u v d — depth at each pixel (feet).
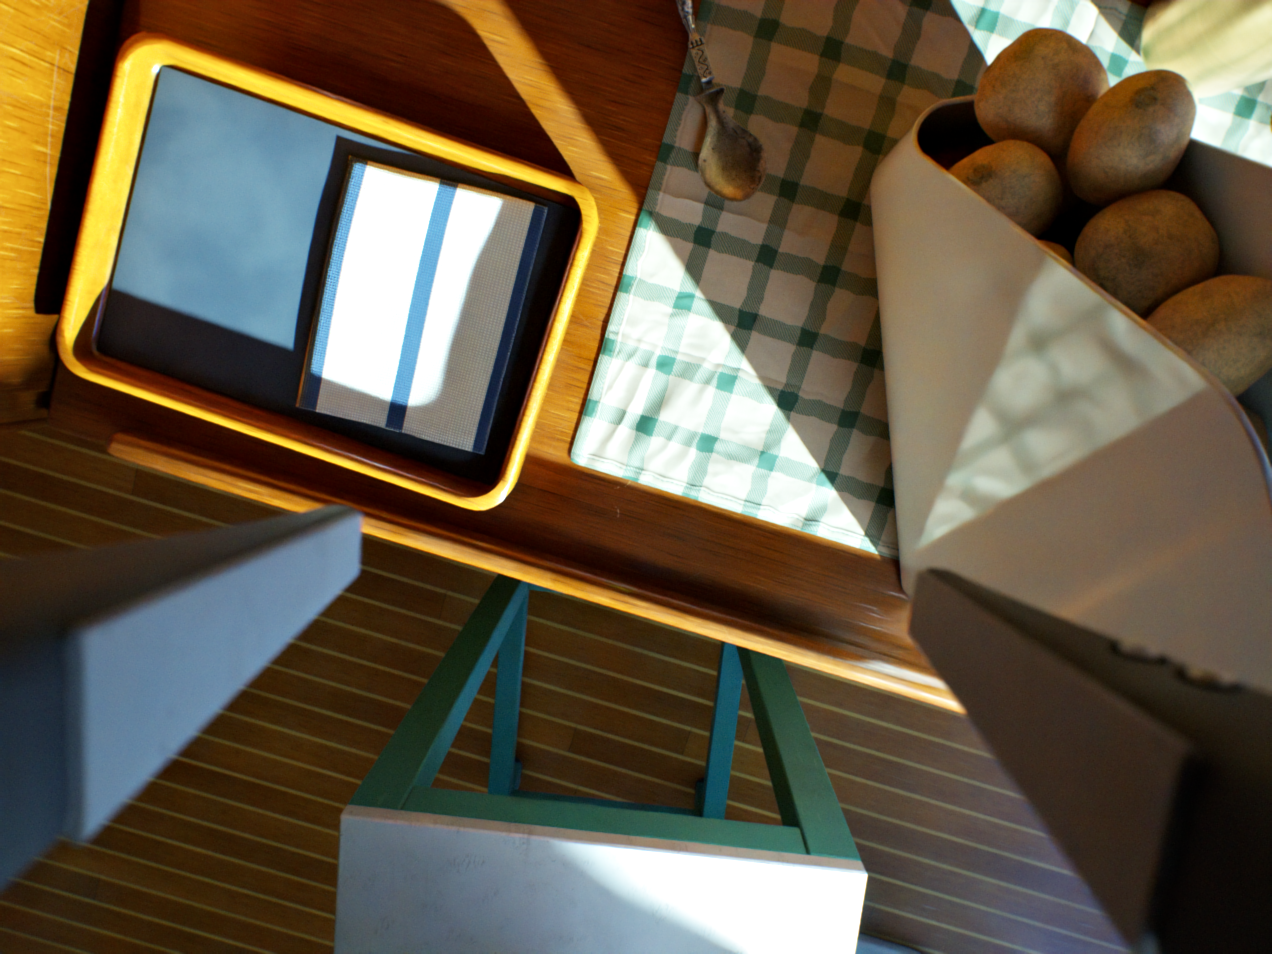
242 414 1.510
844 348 1.525
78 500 4.682
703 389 1.546
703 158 1.462
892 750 4.777
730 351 1.533
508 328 1.500
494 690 4.793
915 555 1.462
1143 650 0.244
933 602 0.334
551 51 1.459
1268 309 0.905
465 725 4.834
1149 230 1.000
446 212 1.463
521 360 1.514
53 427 1.601
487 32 1.457
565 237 1.476
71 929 5.141
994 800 4.808
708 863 1.991
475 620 3.372
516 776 4.637
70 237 1.527
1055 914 4.916
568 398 1.559
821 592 1.606
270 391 1.538
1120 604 0.780
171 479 4.645
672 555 1.603
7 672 0.168
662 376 1.544
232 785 4.944
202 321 1.521
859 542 1.583
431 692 2.695
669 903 2.012
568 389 1.556
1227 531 0.613
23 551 4.742
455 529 1.562
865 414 1.542
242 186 1.479
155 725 0.216
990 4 1.421
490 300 1.490
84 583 0.209
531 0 1.447
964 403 1.127
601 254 1.514
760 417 1.551
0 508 4.704
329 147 1.463
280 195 1.479
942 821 4.840
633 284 1.518
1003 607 0.292
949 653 0.313
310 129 1.459
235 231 1.492
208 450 1.598
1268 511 0.568
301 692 4.832
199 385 1.541
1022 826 4.830
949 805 4.822
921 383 1.307
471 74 1.470
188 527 4.688
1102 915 4.907
